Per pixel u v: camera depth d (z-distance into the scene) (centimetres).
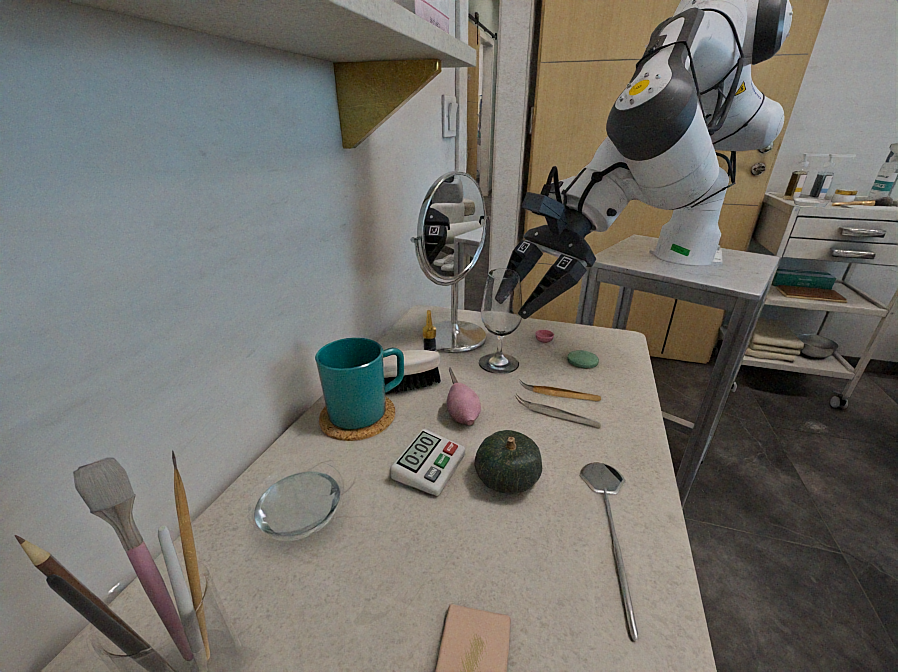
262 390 50.1
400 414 56.4
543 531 40.4
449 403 53.9
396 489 44.9
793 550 122.2
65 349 29.8
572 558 37.9
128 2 27.1
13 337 26.9
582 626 32.8
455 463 46.7
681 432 152.8
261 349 48.9
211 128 38.5
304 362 57.4
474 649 30.4
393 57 49.7
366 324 73.2
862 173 177.8
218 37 37.9
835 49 163.6
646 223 194.2
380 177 70.7
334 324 63.3
